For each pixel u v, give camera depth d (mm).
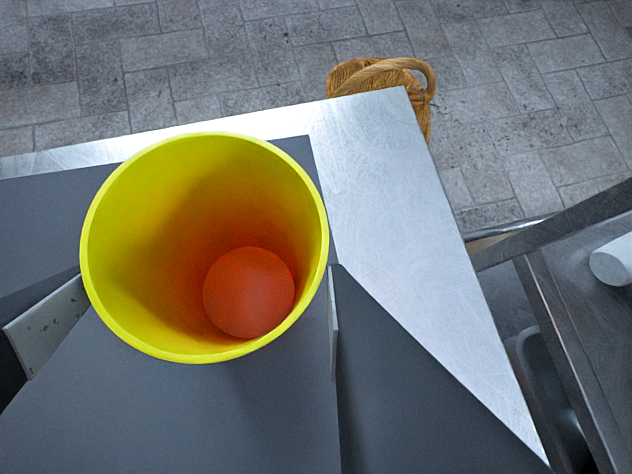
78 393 214
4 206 243
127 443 208
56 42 1016
